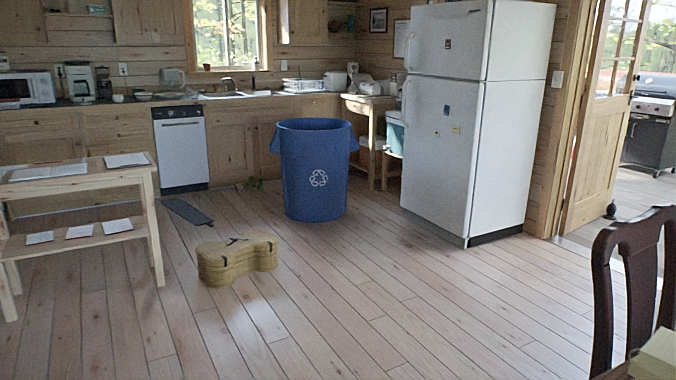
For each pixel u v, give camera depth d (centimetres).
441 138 318.6
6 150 345.3
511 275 286.9
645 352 69.9
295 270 290.2
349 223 366.2
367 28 505.2
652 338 73.3
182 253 311.1
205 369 201.6
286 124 381.7
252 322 236.0
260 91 477.1
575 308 251.4
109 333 225.1
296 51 499.7
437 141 322.8
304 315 242.7
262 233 305.1
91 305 248.6
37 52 383.8
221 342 219.9
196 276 281.1
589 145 334.3
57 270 287.5
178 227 354.1
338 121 386.8
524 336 227.0
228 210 390.8
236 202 410.3
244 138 439.4
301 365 205.1
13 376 194.9
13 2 341.5
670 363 67.5
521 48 289.8
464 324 236.4
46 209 376.5
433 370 202.8
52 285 268.0
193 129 410.8
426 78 323.3
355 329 231.4
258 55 491.5
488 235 327.6
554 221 338.9
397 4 452.0
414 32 327.2
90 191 383.7
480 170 303.4
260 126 444.0
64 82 400.0
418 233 348.6
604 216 382.4
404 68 457.5
